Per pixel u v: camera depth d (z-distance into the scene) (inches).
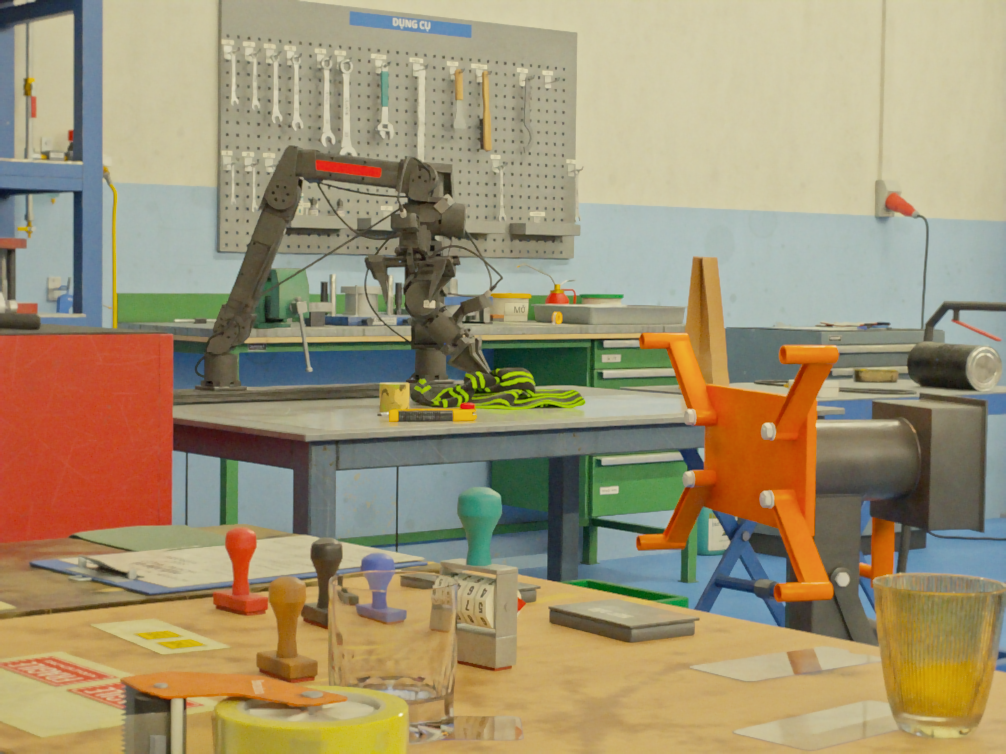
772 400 97.05
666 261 290.14
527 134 271.41
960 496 99.59
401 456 122.03
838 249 313.37
